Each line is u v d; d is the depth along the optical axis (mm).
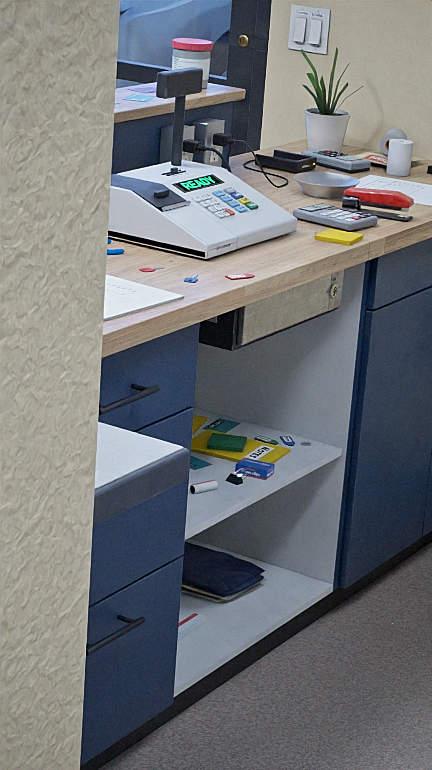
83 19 644
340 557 3936
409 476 4113
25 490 680
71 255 671
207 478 3613
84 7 643
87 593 735
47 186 648
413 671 3800
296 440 3867
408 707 3645
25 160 634
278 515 3975
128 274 3202
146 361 3031
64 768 752
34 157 638
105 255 690
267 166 4218
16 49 615
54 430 688
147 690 3296
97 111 664
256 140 4740
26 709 716
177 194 3454
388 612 4071
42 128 638
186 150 3907
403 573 4285
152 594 3230
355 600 4120
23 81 622
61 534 709
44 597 709
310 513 3927
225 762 3385
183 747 3428
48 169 646
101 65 659
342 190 3930
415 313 3932
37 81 629
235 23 4727
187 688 3555
